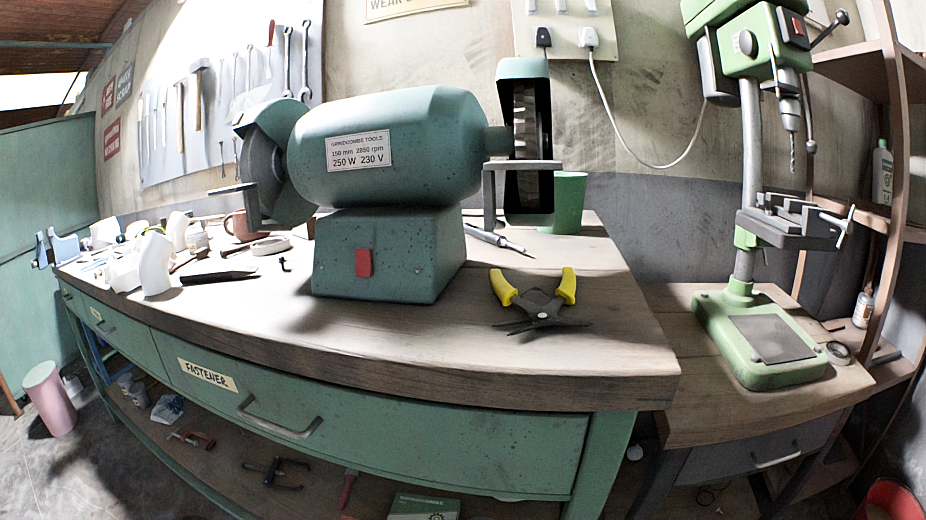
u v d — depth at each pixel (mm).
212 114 1009
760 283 743
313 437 365
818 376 333
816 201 578
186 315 340
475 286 403
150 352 456
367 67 865
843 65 342
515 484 312
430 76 838
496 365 253
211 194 348
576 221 602
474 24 770
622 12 669
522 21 700
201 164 1083
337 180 365
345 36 849
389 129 332
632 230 834
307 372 299
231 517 755
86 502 446
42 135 843
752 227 438
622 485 756
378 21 817
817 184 624
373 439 336
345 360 281
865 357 327
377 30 826
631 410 234
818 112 555
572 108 784
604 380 232
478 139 346
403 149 332
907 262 360
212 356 377
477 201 909
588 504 300
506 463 304
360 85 885
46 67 821
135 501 618
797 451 309
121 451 825
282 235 740
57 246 636
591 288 376
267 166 407
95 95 1281
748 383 385
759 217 433
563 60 741
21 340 721
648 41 678
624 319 301
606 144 790
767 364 377
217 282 451
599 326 294
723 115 679
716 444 374
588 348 263
